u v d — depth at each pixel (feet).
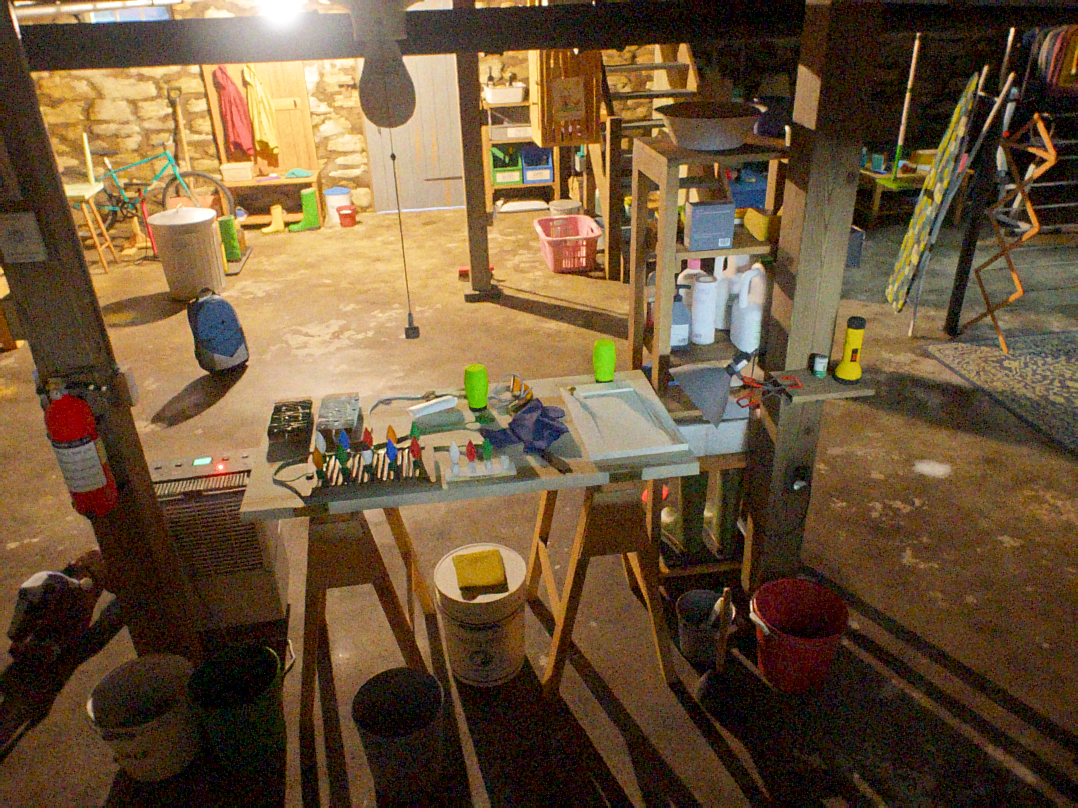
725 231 7.760
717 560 9.696
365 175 26.072
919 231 15.820
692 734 7.924
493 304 18.676
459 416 8.017
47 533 11.230
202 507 8.458
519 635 8.476
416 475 6.957
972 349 15.628
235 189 25.469
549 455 7.277
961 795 7.256
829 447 12.615
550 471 7.067
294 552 10.678
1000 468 11.942
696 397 6.990
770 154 7.446
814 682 8.258
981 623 9.142
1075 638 8.897
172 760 7.587
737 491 9.340
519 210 25.980
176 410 14.418
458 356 16.130
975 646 8.836
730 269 8.938
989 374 14.652
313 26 8.973
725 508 9.477
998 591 9.600
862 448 12.558
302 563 10.468
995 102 14.416
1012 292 18.328
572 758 7.722
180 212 18.989
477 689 8.511
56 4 9.554
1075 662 8.593
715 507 10.397
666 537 10.132
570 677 8.618
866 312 17.533
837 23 6.350
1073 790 7.268
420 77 24.828
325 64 24.461
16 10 8.529
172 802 7.438
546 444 7.390
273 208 24.437
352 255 22.429
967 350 15.595
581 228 21.854
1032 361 15.076
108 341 6.859
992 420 13.207
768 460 8.338
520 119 25.709
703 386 7.030
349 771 7.671
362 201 26.394
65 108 23.892
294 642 9.207
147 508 7.585
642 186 8.422
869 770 7.510
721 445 9.079
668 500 11.472
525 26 8.331
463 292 18.994
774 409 8.066
